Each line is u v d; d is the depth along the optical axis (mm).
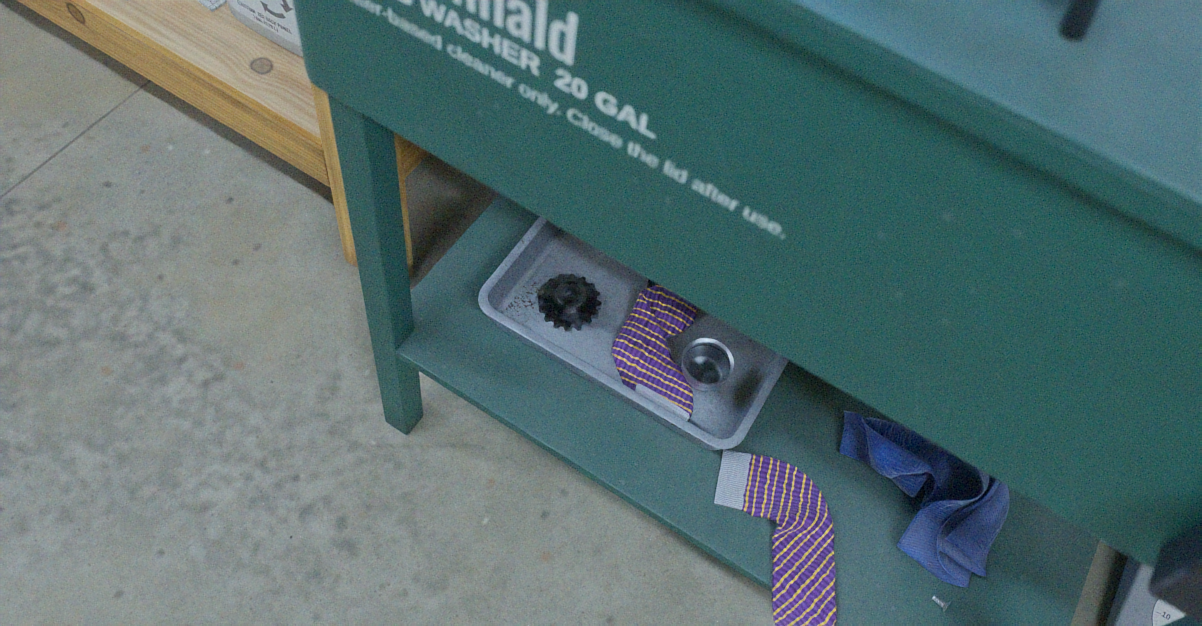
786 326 646
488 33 597
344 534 1184
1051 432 582
